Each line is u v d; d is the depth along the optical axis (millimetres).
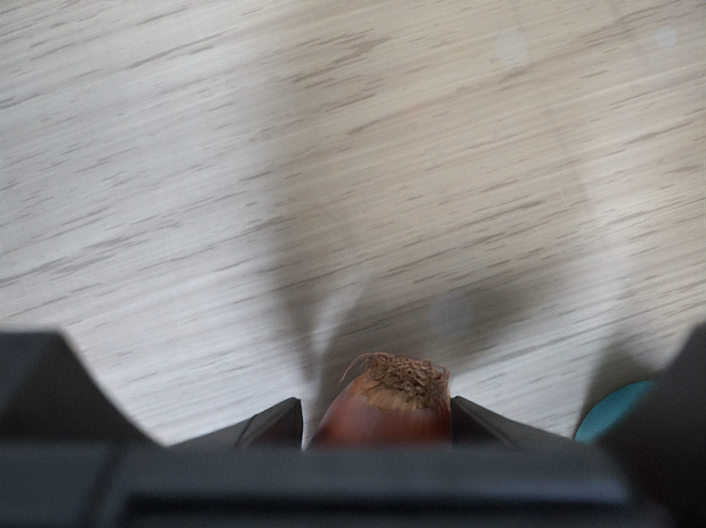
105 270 162
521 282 165
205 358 165
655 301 167
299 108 159
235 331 164
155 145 159
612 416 157
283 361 165
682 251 166
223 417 166
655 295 166
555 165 162
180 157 160
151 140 159
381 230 163
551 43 159
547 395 168
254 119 159
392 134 160
